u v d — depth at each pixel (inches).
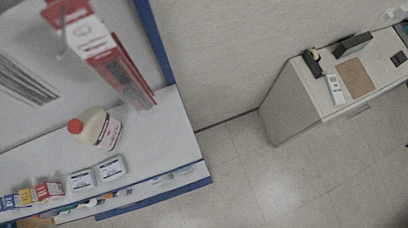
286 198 65.29
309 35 36.32
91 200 38.46
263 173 68.11
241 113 70.94
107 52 14.03
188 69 32.57
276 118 59.48
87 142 21.06
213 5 21.85
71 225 62.44
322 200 64.52
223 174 68.30
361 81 40.18
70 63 19.20
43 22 13.71
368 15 36.47
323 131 72.04
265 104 64.08
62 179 26.29
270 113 62.65
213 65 34.33
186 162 27.11
